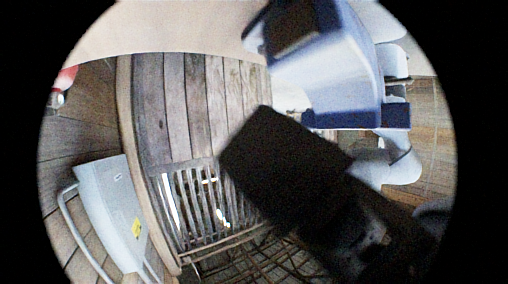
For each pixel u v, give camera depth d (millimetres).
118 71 606
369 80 79
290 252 4520
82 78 278
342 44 55
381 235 278
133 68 694
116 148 665
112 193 400
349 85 97
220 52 156
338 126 134
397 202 1762
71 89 227
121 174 519
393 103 82
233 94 1149
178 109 943
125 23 60
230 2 72
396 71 181
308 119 178
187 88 942
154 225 937
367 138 2181
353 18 50
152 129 874
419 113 1199
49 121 149
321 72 95
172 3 60
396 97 203
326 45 61
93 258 237
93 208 312
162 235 987
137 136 828
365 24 66
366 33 67
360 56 61
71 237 190
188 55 875
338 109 127
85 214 290
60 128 202
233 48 149
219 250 1373
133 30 74
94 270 229
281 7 70
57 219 157
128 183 587
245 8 81
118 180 476
